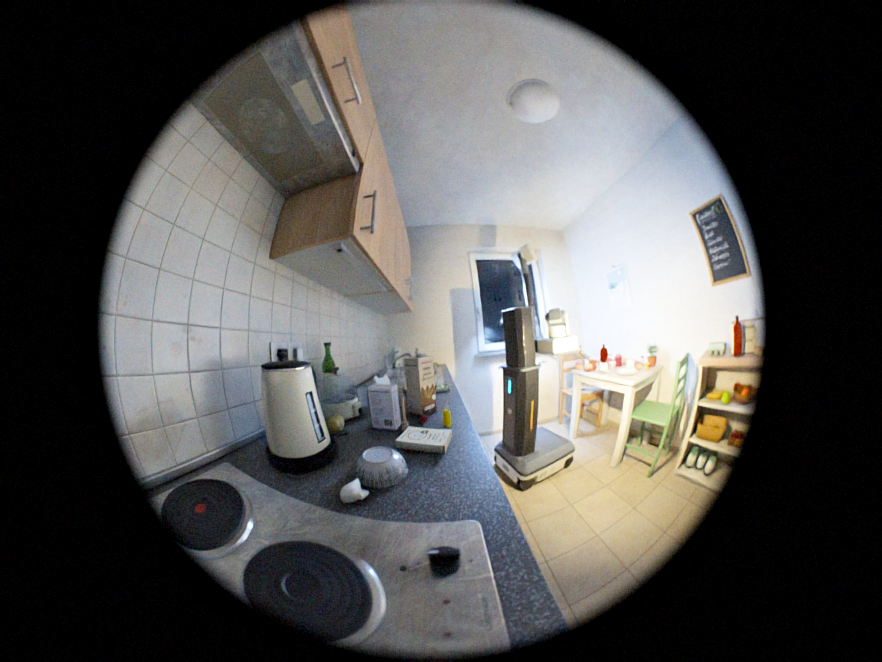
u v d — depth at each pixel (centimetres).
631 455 72.7
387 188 82.8
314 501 17.7
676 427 45.8
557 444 106.8
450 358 200.4
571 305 202.1
